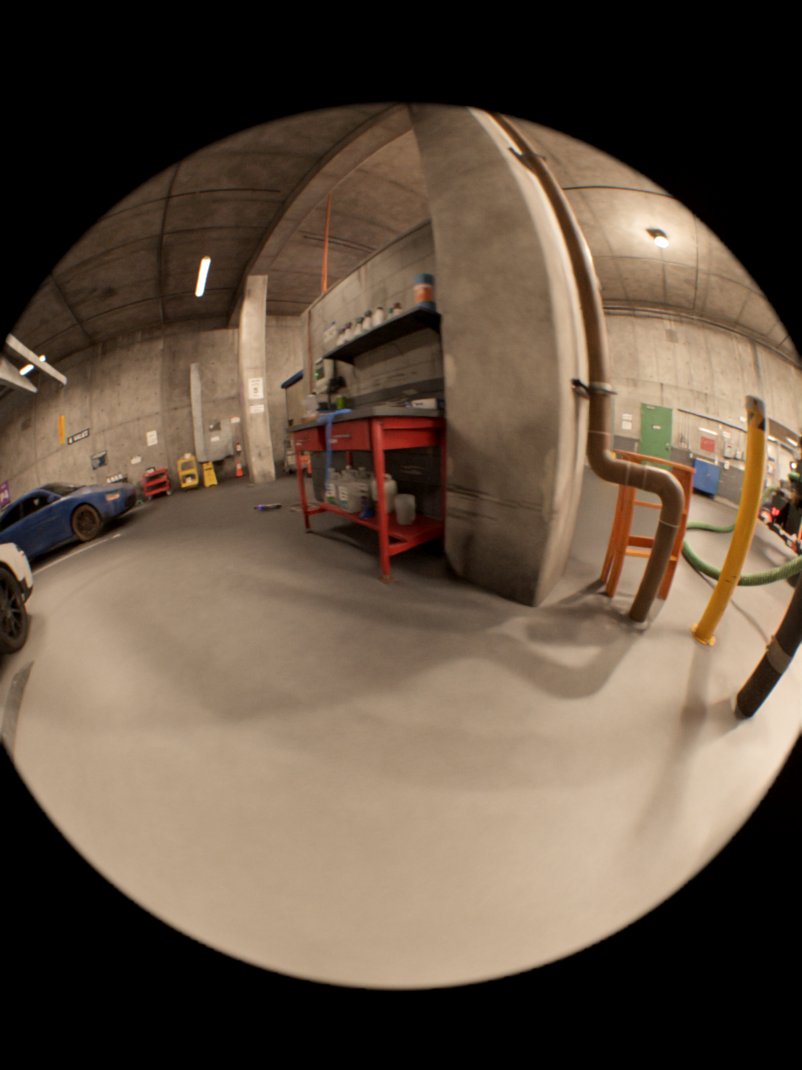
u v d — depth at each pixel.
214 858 0.223
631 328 4.020
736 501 3.194
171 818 0.276
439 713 0.725
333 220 2.348
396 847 0.354
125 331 3.101
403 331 1.387
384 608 1.244
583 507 2.690
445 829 0.392
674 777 0.278
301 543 2.014
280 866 0.267
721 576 0.615
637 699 0.597
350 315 1.790
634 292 2.894
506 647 0.960
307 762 0.568
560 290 0.639
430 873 0.282
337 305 1.864
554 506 0.974
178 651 0.909
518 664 0.873
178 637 0.993
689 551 1.362
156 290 2.390
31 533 1.512
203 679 0.796
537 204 0.408
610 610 1.062
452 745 0.619
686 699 0.494
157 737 0.510
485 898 0.193
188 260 2.048
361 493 2.071
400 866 0.304
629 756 0.429
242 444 7.158
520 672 0.837
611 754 0.463
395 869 0.297
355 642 1.039
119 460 4.639
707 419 3.343
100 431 3.905
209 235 1.638
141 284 1.853
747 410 0.319
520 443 0.993
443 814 0.431
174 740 0.526
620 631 0.920
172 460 5.831
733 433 2.736
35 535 1.602
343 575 1.543
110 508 2.852
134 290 1.874
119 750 0.387
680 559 1.409
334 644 1.028
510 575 1.225
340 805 0.458
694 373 3.113
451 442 1.259
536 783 0.463
